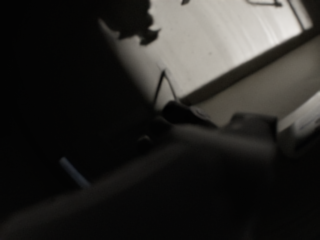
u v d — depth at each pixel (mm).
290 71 161
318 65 94
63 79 461
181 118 74
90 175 736
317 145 288
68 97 495
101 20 325
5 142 867
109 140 530
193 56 325
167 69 353
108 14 312
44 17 338
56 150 951
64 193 1317
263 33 236
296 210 335
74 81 450
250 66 292
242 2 212
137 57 361
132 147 514
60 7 311
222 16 253
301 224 221
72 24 344
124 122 468
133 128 471
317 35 134
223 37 280
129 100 428
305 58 140
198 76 345
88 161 658
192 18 278
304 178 374
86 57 394
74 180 1120
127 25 322
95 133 539
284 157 251
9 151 889
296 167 367
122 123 472
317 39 125
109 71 400
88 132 550
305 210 271
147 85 392
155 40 328
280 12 177
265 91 182
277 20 196
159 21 300
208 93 359
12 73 747
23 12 323
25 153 1131
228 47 289
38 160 1095
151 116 432
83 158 664
